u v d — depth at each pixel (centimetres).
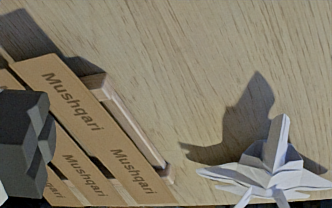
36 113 9.3
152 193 46.5
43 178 9.8
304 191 44.8
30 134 8.9
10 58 36.7
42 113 9.6
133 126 39.7
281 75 32.5
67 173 47.2
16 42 35.0
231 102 35.9
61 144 42.7
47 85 35.5
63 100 36.9
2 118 8.9
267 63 31.8
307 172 39.6
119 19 31.2
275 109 35.6
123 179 45.6
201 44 31.6
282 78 32.7
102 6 30.5
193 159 43.6
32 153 9.0
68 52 34.8
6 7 32.0
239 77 33.5
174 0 29.0
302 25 28.5
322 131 36.6
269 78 33.0
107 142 40.8
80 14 31.4
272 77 32.8
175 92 36.3
